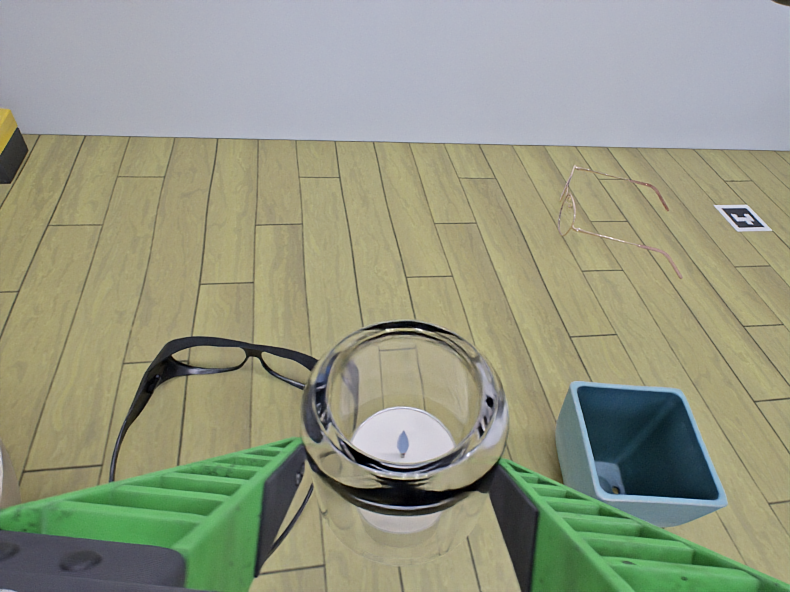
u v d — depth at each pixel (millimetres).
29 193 577
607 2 651
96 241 541
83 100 630
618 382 503
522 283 580
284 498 138
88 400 422
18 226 541
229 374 454
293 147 703
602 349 529
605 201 711
